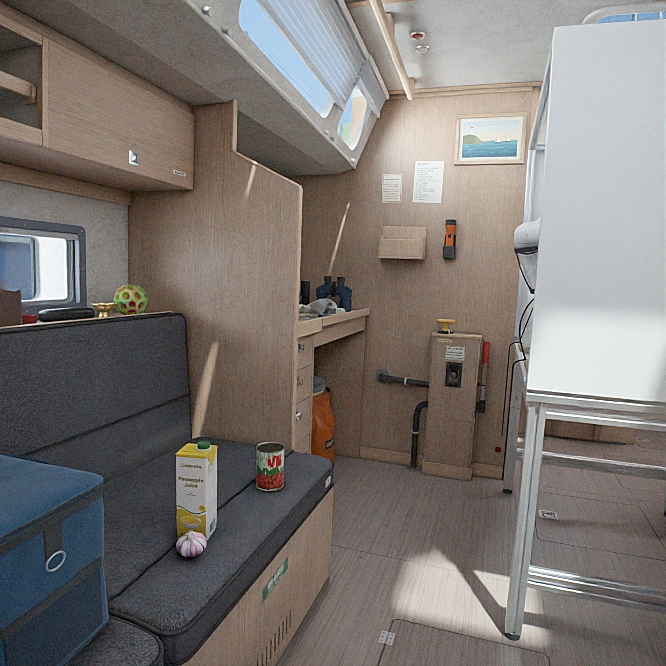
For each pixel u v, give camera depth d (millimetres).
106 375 1332
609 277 1200
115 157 1298
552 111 1200
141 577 909
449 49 1980
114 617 806
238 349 1656
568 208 1213
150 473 1359
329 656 1307
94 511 715
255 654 1106
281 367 1612
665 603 1247
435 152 2488
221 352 1678
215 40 1236
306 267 2774
